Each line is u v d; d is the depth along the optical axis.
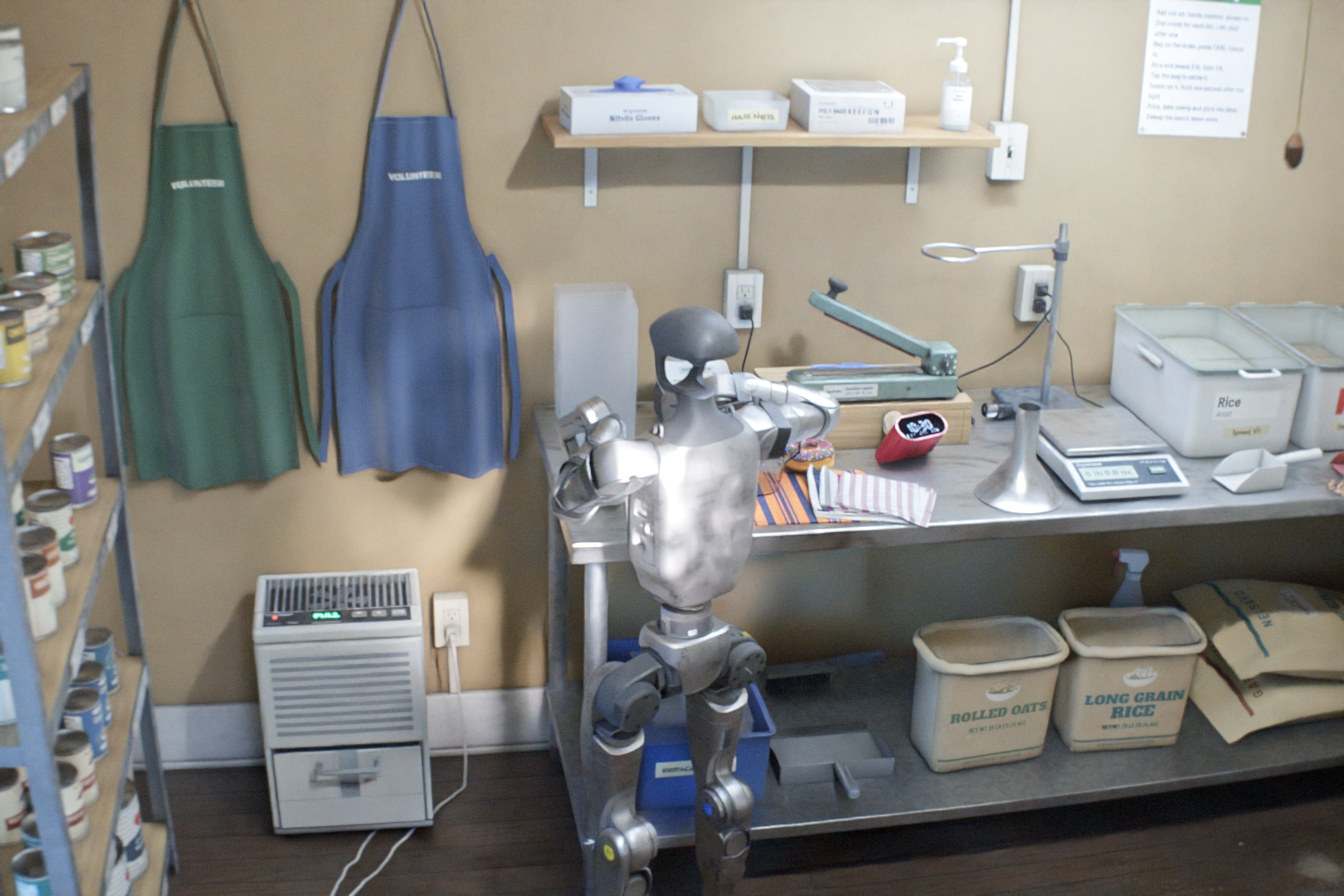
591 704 2.672
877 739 3.368
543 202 3.210
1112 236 3.471
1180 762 3.323
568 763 3.286
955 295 3.456
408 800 3.315
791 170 3.279
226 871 3.196
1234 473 3.112
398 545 3.443
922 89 3.261
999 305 3.485
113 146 2.999
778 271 3.360
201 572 3.382
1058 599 3.820
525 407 3.374
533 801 3.490
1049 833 3.414
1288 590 3.580
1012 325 3.510
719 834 2.906
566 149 3.176
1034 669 3.227
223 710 3.501
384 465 3.320
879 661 3.711
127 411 3.213
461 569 3.493
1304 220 3.546
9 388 2.202
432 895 3.167
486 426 3.348
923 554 3.696
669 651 2.635
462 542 3.468
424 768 3.300
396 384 3.246
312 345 3.235
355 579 3.351
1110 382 3.613
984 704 3.231
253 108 3.026
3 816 2.387
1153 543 3.811
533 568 3.524
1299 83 3.409
